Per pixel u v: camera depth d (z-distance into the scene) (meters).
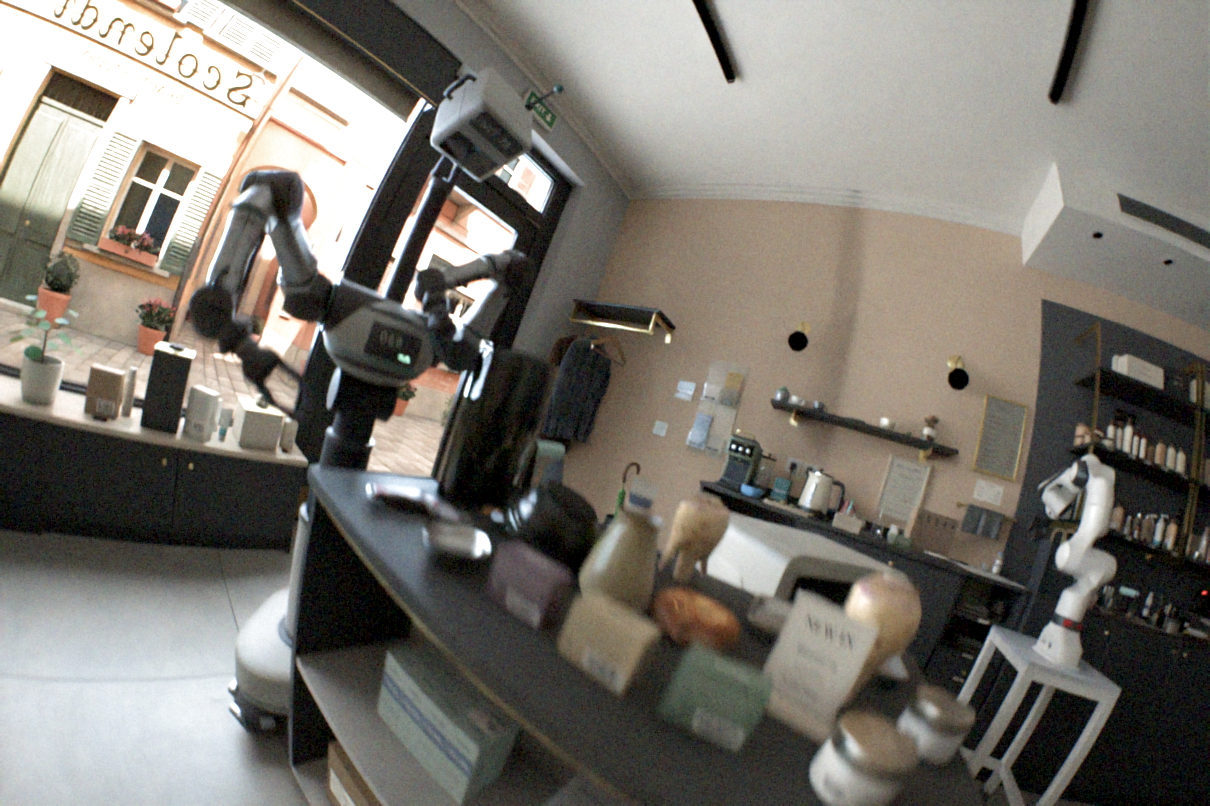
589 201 2.671
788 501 1.986
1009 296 1.425
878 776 0.154
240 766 0.484
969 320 1.564
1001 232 1.459
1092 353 1.073
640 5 1.304
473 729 0.406
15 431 0.487
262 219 0.405
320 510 0.530
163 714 0.467
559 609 0.370
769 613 0.544
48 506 0.595
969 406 1.519
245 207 0.386
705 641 0.378
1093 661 0.608
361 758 0.388
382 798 0.339
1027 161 1.013
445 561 0.408
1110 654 0.559
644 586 0.423
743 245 2.430
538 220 2.505
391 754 0.418
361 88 1.344
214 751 0.476
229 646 0.797
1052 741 0.600
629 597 0.414
